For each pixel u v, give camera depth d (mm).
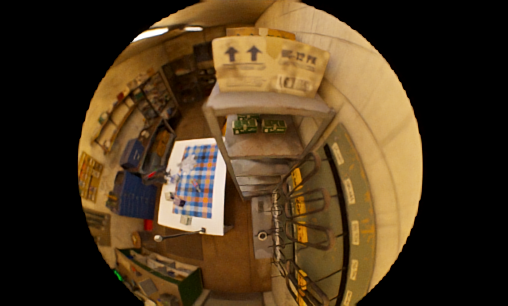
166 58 1881
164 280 665
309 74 251
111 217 855
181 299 569
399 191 92
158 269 888
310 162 527
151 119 1924
